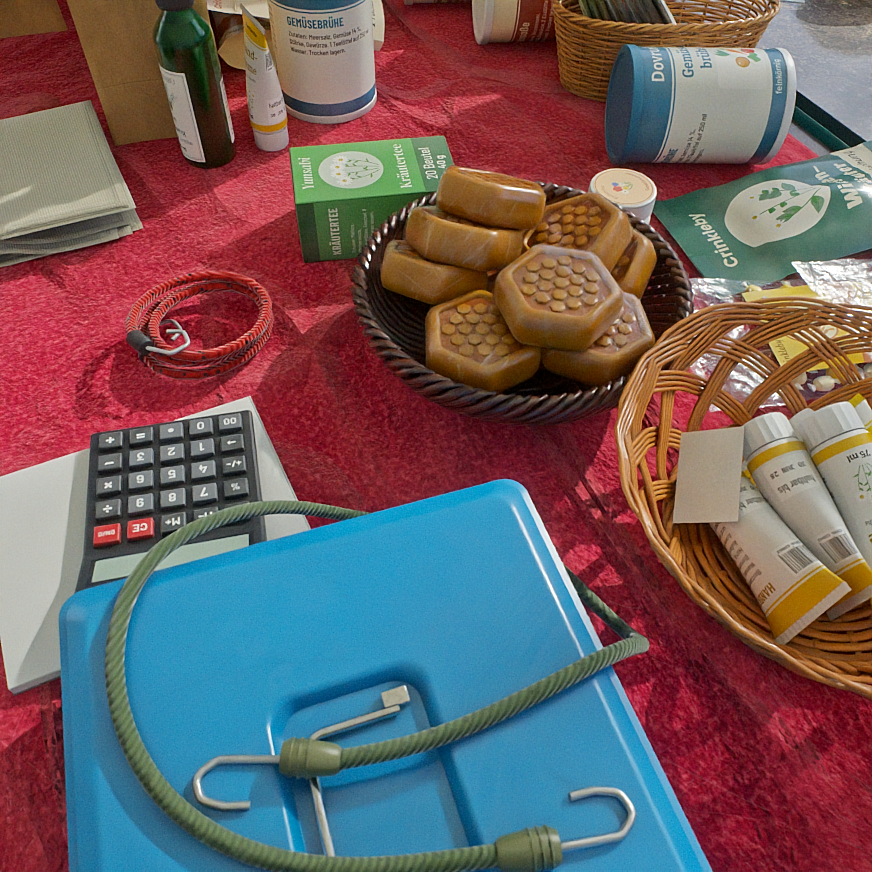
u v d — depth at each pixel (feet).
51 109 2.398
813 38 3.337
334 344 1.971
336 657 1.161
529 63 2.868
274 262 2.159
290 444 1.774
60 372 1.892
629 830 1.016
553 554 1.315
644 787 1.061
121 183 2.217
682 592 1.562
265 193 2.352
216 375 1.875
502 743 1.090
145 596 1.215
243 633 1.181
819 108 3.001
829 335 1.878
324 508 1.544
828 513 1.438
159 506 1.584
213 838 0.986
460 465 1.748
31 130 2.325
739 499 1.515
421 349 1.867
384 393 1.874
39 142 2.305
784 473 1.493
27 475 1.668
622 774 1.069
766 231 2.160
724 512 1.523
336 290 2.094
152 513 1.572
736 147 2.325
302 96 2.532
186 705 1.113
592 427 1.823
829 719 1.396
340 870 0.966
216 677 1.139
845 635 1.488
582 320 1.574
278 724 1.114
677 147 2.321
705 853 1.243
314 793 1.054
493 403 1.596
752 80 2.233
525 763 1.074
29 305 2.031
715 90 2.230
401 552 1.272
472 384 1.642
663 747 1.371
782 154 2.529
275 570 1.247
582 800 1.047
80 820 1.033
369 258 1.862
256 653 1.162
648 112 2.242
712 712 1.412
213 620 1.193
